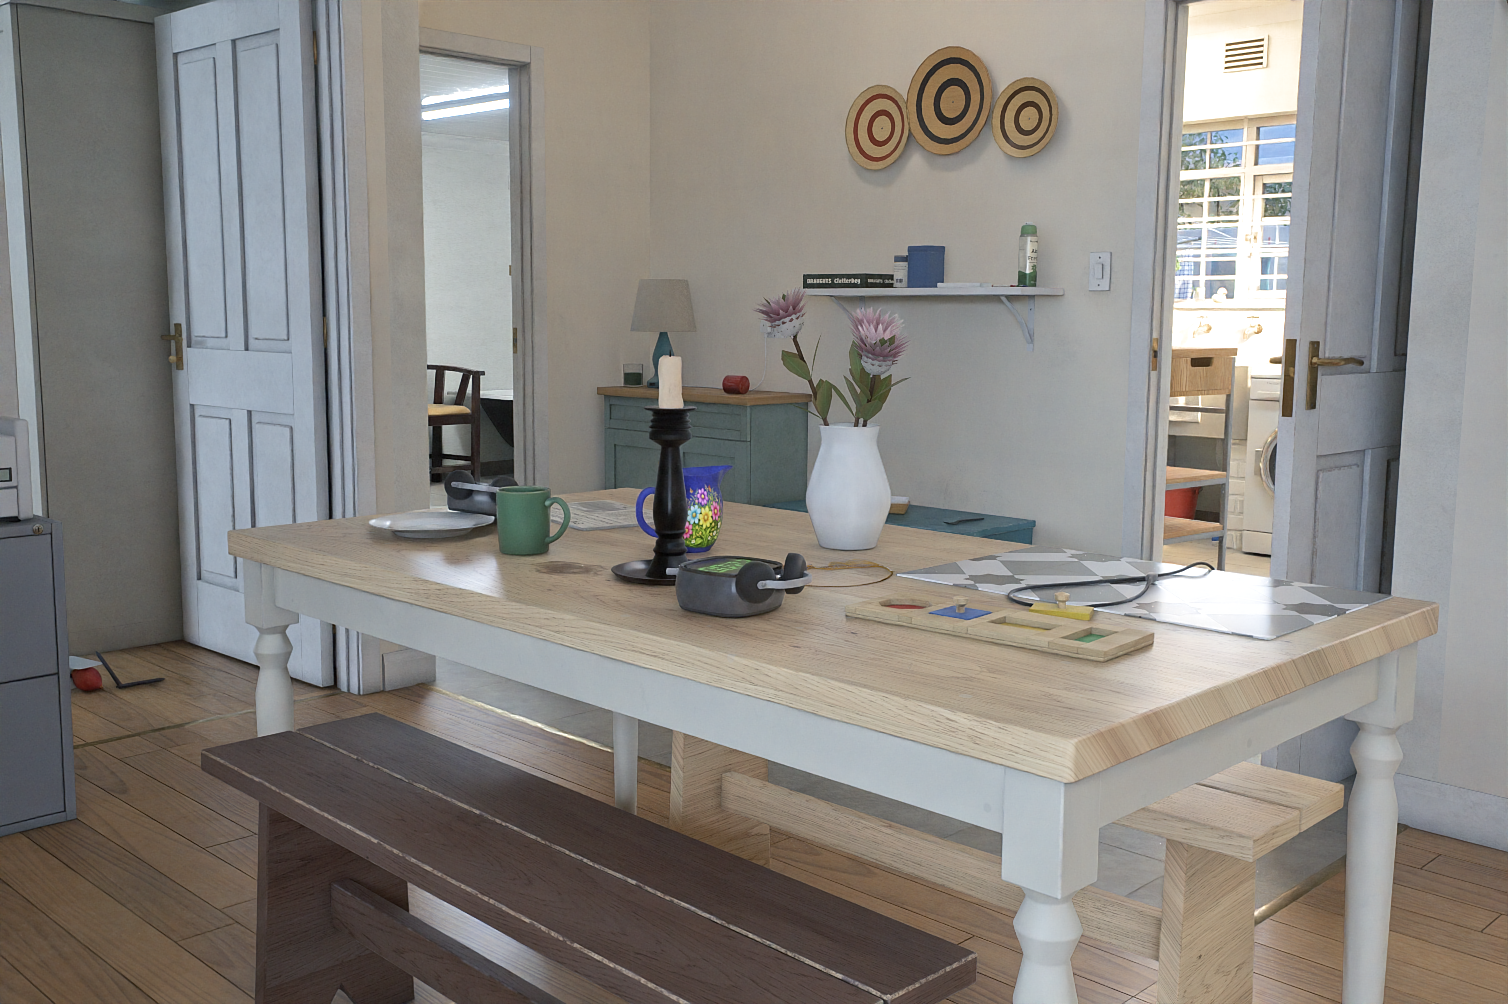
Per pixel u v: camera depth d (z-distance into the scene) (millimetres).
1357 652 1661
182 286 4597
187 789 3365
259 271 4277
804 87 5196
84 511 4598
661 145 5758
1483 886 2866
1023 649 1562
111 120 4547
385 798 1985
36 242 4424
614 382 5790
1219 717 1427
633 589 1878
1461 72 2999
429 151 9092
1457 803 3112
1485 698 3068
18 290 4503
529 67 5351
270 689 2354
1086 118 4401
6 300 3400
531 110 5366
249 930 2616
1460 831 3113
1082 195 4432
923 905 2734
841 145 5096
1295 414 3129
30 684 3079
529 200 5412
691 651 1569
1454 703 3113
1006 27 4575
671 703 1661
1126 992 2397
